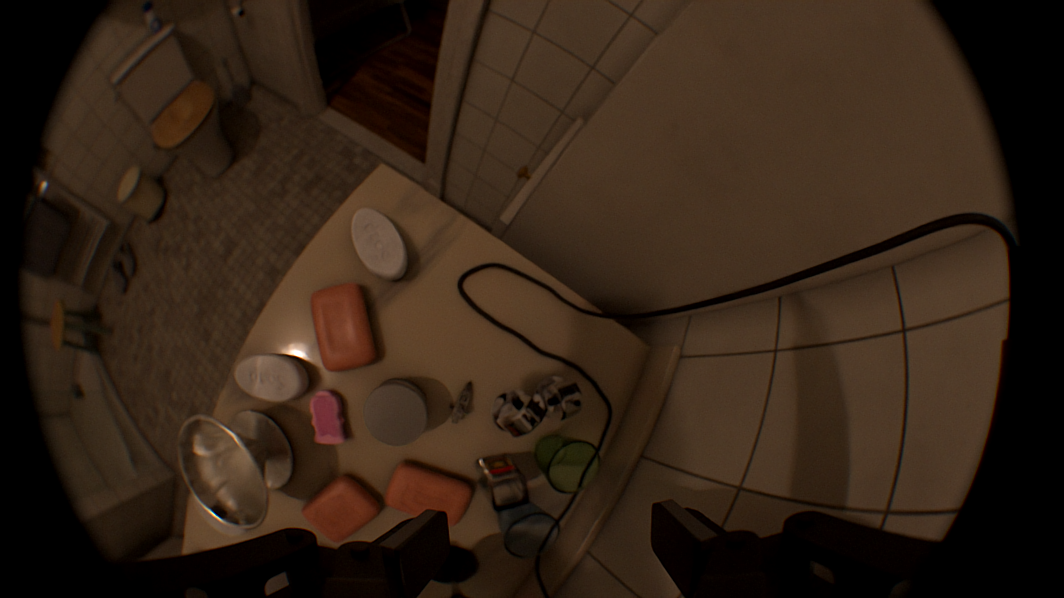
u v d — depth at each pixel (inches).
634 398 14.48
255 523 4.49
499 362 12.92
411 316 12.06
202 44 16.97
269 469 7.66
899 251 3.61
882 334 4.03
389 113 49.85
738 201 7.77
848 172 4.01
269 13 19.07
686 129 6.92
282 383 8.51
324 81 45.36
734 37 3.75
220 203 33.52
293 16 20.80
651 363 15.05
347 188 43.93
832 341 6.13
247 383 7.77
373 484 9.57
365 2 49.14
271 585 3.40
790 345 8.01
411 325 11.97
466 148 35.09
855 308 5.54
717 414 9.67
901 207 2.87
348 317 10.16
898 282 3.75
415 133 50.84
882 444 2.43
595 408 13.98
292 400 9.26
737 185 7.32
